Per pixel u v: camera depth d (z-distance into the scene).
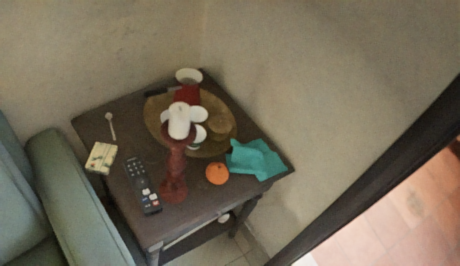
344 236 1.232
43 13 0.543
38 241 0.827
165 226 0.717
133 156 0.757
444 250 1.151
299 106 0.624
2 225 0.695
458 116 0.280
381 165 0.475
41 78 0.705
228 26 0.674
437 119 0.316
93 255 0.669
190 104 0.782
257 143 0.765
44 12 0.542
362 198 0.567
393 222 1.226
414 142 0.379
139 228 0.722
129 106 0.840
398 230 1.211
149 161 0.775
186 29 0.748
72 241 0.687
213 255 1.264
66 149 0.779
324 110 0.559
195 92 0.751
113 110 0.841
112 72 0.795
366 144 0.498
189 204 0.729
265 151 0.754
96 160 0.771
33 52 0.624
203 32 0.780
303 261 1.216
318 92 0.546
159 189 0.738
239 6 0.591
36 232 0.790
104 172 0.763
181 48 0.811
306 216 0.818
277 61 0.603
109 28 0.655
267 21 0.549
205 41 0.805
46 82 0.724
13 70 0.642
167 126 0.535
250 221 1.177
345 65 0.442
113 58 0.750
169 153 0.591
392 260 1.174
